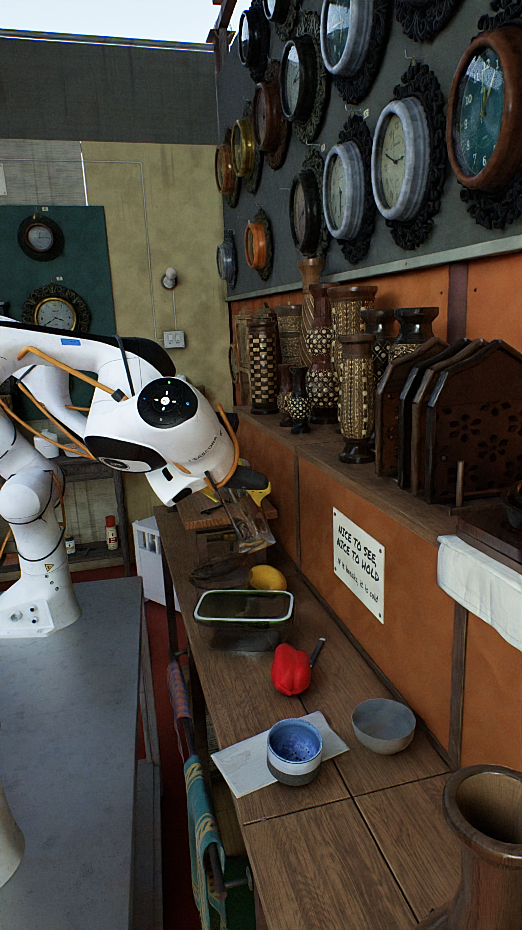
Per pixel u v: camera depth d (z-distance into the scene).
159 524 1.975
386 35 1.378
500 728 0.746
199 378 3.511
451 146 1.081
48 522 1.347
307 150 1.988
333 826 0.783
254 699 1.049
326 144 1.827
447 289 1.300
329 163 1.628
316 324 1.675
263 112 2.209
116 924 0.713
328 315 1.666
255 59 2.293
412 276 1.439
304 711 1.012
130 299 3.308
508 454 0.947
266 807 0.817
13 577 3.492
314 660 1.153
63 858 0.804
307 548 1.460
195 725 1.550
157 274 3.315
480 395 0.909
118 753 0.996
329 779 0.862
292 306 1.941
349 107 1.645
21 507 1.266
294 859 0.737
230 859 1.494
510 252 1.072
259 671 1.132
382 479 1.132
